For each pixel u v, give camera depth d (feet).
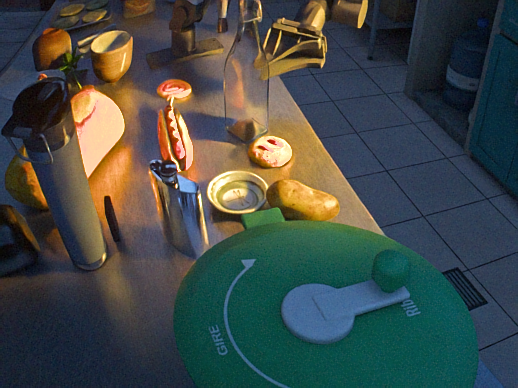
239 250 1.388
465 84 9.091
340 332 1.187
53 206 1.332
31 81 2.219
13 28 8.897
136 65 3.137
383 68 10.708
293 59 3.008
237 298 1.220
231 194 2.276
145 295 1.610
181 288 1.217
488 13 9.742
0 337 1.229
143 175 2.226
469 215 7.198
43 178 1.264
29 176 1.571
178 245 1.876
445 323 1.340
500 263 6.472
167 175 1.703
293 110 3.087
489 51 7.487
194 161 2.446
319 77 9.830
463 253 6.509
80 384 1.156
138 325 1.457
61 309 1.340
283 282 1.312
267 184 2.447
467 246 6.638
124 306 1.500
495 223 7.152
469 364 1.256
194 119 2.765
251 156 2.537
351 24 3.120
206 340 1.069
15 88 2.116
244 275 1.301
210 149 2.567
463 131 8.754
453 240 6.688
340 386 1.073
